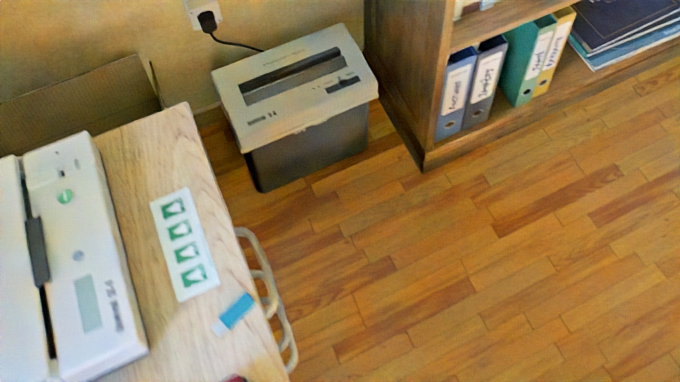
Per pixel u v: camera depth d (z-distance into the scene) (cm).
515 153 170.6
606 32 176.1
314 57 149.3
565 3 138.6
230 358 71.9
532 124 175.8
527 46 151.5
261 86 145.8
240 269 77.8
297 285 150.6
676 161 168.7
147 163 86.4
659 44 181.1
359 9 171.1
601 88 180.1
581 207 161.4
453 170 167.8
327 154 163.5
